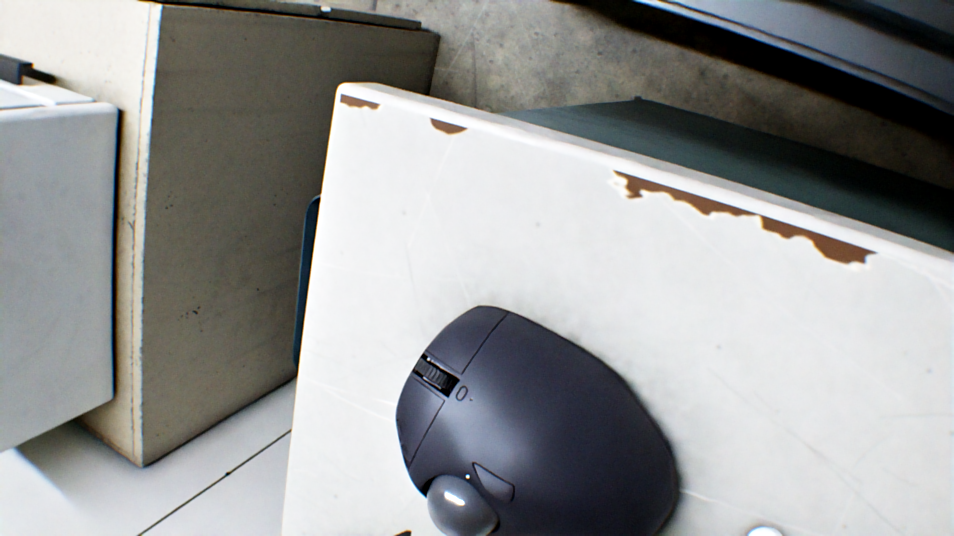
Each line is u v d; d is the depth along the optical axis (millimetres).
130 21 703
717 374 281
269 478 935
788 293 261
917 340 243
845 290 251
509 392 276
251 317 1016
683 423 292
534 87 1226
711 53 1084
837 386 260
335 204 344
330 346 367
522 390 276
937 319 238
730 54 1072
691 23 1086
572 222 294
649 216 279
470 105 1286
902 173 997
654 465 279
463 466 270
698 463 293
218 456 951
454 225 318
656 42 1118
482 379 279
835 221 255
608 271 292
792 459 274
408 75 1217
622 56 1147
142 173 744
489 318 298
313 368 376
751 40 1052
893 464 256
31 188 651
